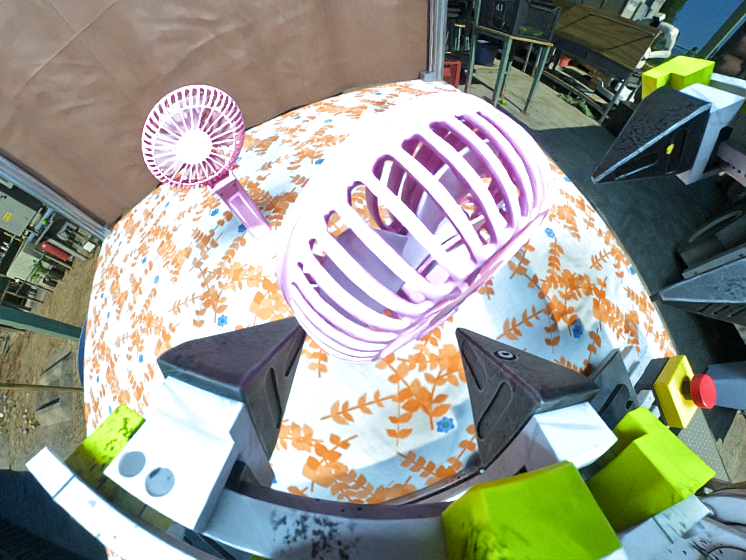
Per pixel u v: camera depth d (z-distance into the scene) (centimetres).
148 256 33.7
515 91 179.2
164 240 34.4
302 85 40.9
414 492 16.1
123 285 32.3
